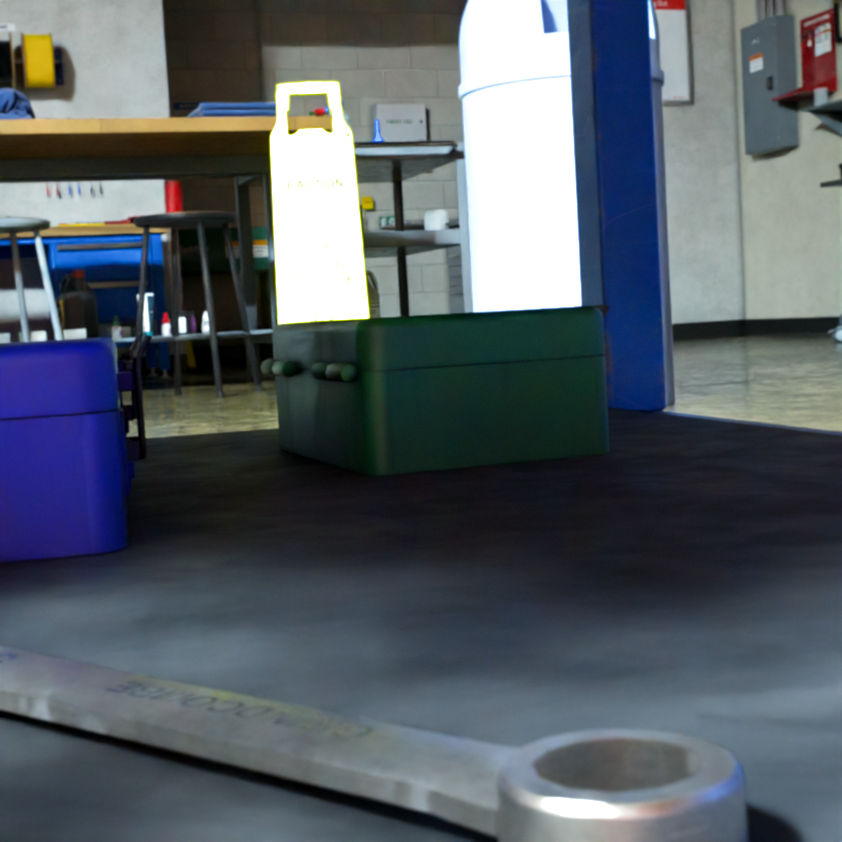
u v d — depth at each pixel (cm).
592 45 80.6
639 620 26.3
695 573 30.5
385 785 16.1
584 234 83.6
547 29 304.0
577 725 19.9
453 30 1023.4
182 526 42.2
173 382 616.3
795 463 49.3
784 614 26.1
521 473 51.0
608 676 22.4
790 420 258.4
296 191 414.9
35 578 34.6
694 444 57.8
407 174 551.4
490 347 53.9
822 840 15.2
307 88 421.7
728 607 26.9
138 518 44.6
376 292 502.1
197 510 45.7
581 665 23.2
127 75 724.4
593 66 80.6
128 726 19.3
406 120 1000.2
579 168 83.6
